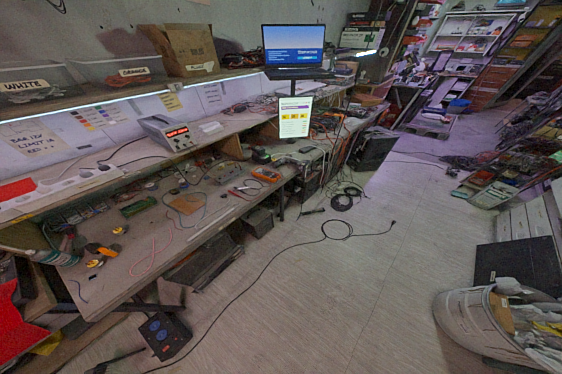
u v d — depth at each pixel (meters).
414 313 1.231
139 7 0.781
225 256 1.367
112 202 1.033
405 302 1.281
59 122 0.790
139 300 1.149
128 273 0.734
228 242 1.281
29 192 0.703
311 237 1.679
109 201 1.039
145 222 0.926
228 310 1.246
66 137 0.832
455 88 3.691
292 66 1.090
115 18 0.749
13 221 0.605
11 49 0.620
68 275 0.728
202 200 1.044
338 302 1.281
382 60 2.301
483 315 0.913
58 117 0.780
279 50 1.025
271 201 1.896
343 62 1.987
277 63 1.067
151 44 0.875
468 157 2.608
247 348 1.098
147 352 1.085
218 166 1.301
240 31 1.149
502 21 3.114
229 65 1.074
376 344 1.111
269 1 1.179
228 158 1.380
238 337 1.137
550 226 1.282
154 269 0.747
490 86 3.727
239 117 1.292
